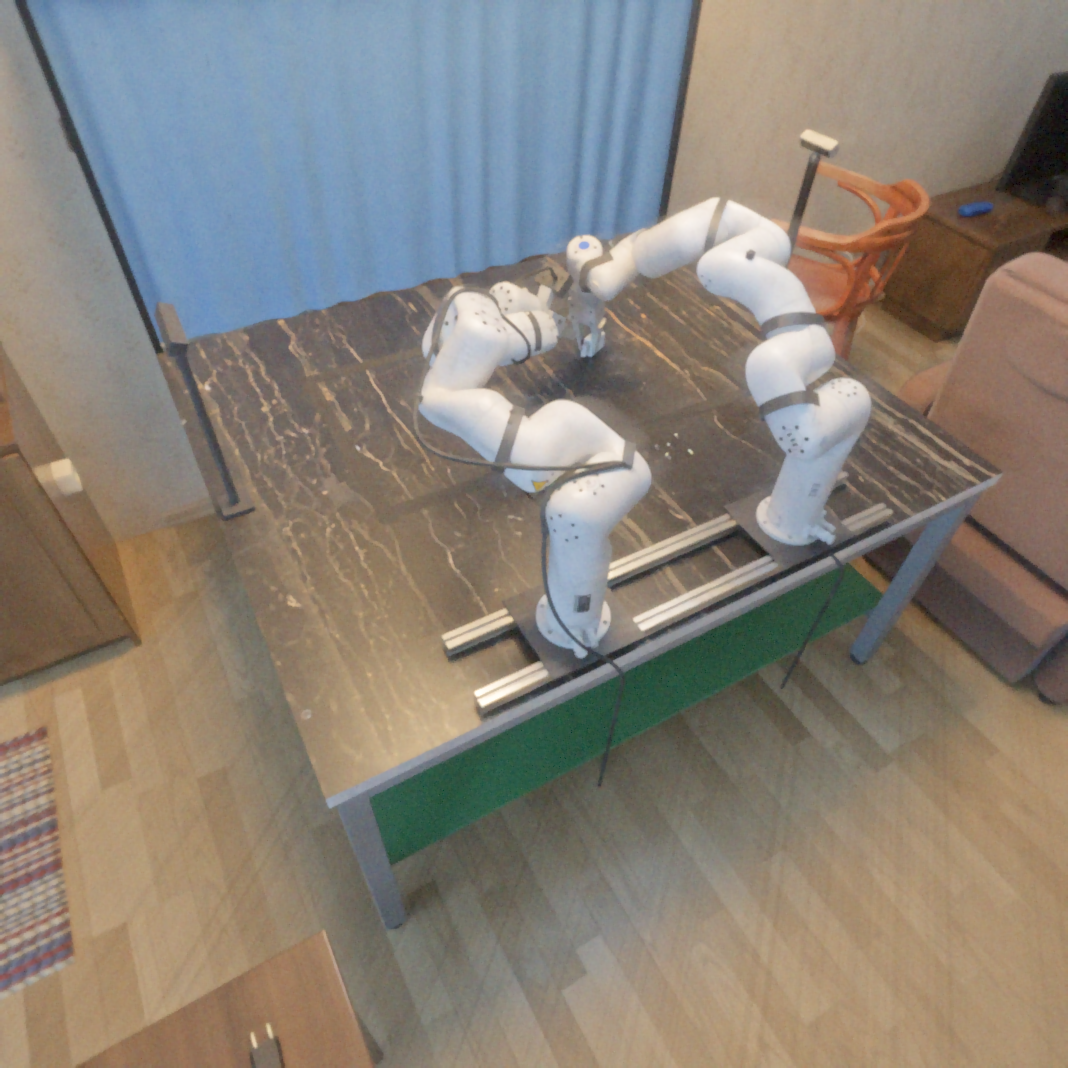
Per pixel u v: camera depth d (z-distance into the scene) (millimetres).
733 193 2704
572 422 1078
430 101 1751
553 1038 1513
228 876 1700
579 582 1116
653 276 1416
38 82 1535
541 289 1553
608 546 1085
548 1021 1533
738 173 2653
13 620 1812
